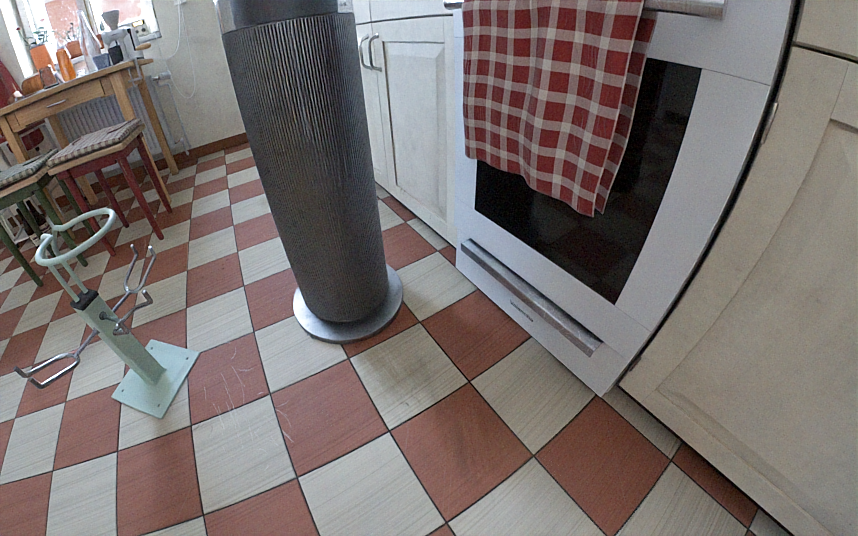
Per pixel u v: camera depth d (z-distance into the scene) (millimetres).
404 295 864
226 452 509
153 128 1639
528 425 525
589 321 477
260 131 500
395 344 730
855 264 144
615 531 328
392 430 552
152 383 626
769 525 226
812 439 173
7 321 773
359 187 601
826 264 172
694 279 318
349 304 717
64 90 994
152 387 621
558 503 392
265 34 406
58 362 656
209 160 1970
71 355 448
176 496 421
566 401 551
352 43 494
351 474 481
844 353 152
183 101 1844
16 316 799
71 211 1560
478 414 561
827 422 160
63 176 882
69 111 1395
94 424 520
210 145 2058
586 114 316
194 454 500
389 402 604
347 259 651
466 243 731
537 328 625
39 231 1052
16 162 1363
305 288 711
